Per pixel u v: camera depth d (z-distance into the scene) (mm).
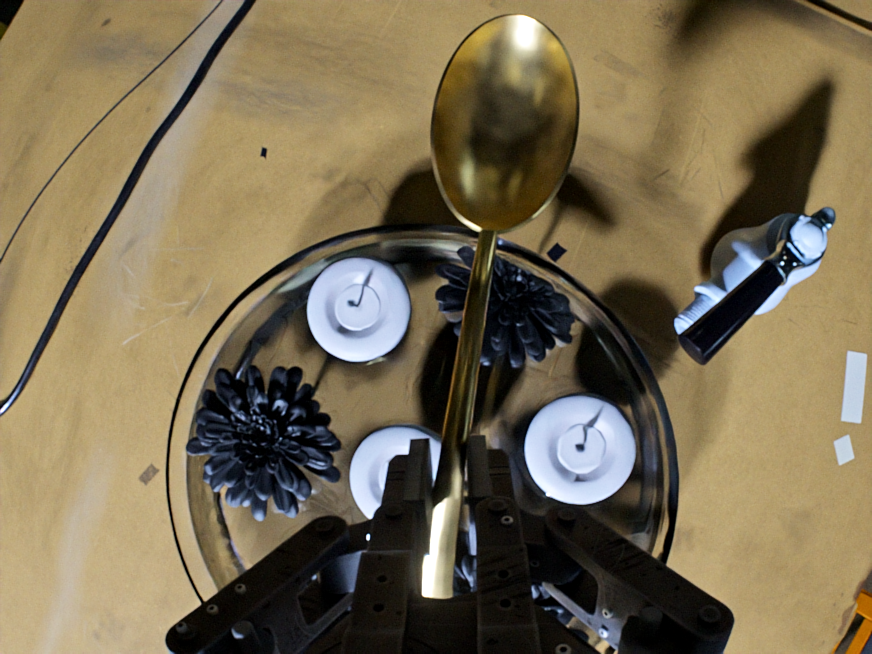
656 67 393
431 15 418
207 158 424
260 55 431
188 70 438
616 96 393
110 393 409
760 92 381
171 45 445
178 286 413
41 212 440
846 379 350
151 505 395
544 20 407
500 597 115
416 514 160
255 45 433
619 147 388
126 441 403
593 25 402
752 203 373
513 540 139
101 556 395
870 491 338
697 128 384
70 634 390
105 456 404
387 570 125
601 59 398
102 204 432
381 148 407
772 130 377
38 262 434
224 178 419
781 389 356
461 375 182
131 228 425
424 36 416
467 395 183
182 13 449
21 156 453
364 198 404
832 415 348
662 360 368
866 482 339
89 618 390
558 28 405
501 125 208
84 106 449
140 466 399
